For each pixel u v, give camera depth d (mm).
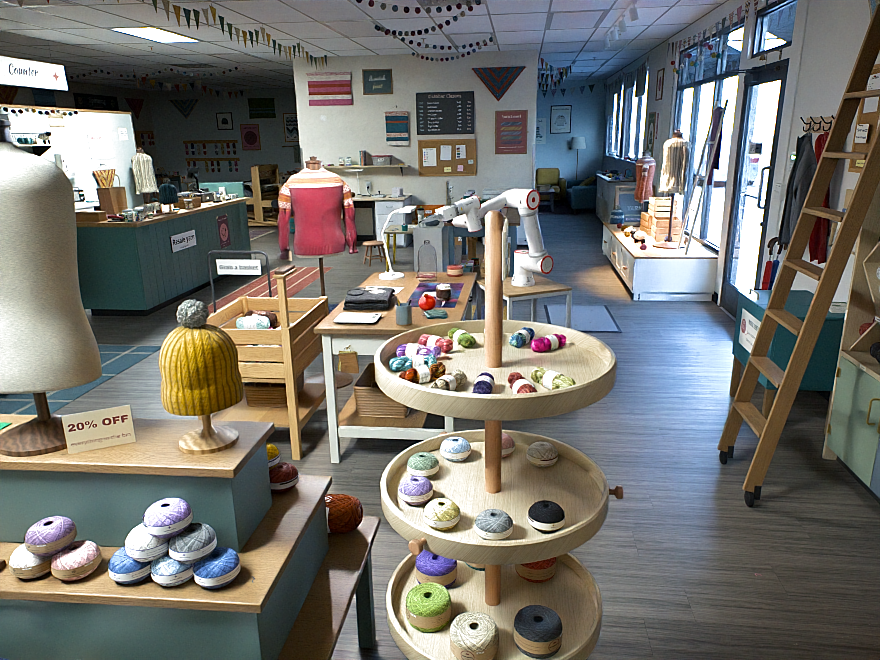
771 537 2812
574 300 6806
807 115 4584
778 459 3468
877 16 2775
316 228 4268
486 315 1463
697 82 7615
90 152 8943
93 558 1533
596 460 3485
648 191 8480
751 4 5770
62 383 1573
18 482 1619
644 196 8482
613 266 8481
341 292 7351
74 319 1579
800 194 4378
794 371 2836
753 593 2478
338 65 10164
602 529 2882
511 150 10215
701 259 6570
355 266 8809
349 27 7463
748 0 5550
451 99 10095
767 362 3150
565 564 1827
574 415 4042
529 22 7388
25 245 1473
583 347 1616
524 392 1282
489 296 1444
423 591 1631
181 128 17072
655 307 6476
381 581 2573
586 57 10994
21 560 1512
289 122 16696
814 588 2503
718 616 2364
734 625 2322
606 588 2513
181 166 17360
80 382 1599
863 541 2781
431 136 10303
